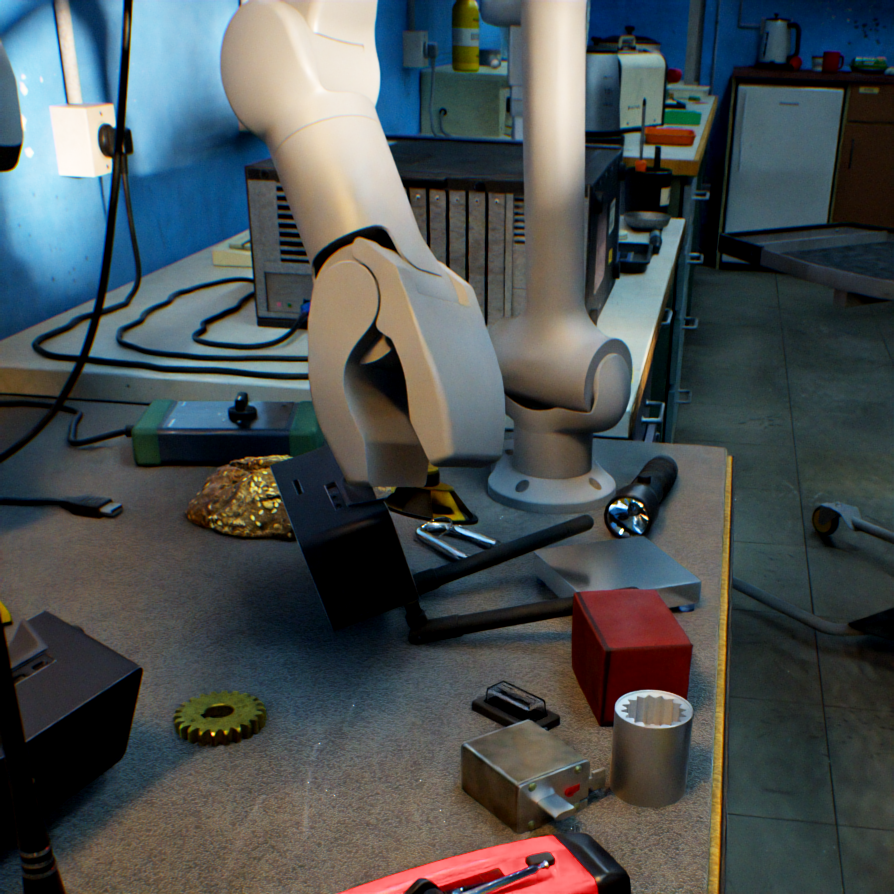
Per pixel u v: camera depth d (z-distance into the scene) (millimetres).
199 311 1513
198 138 1845
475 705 727
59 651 598
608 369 967
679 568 866
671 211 2896
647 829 631
